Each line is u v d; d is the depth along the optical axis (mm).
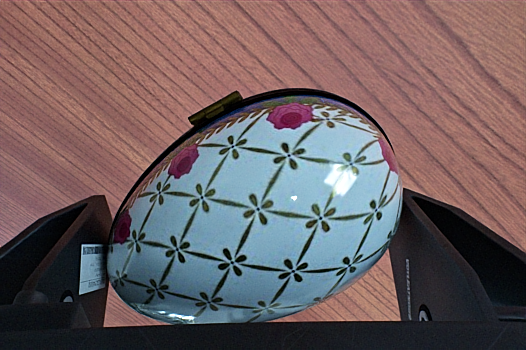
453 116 271
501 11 237
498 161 283
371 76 265
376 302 368
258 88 279
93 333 51
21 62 293
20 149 333
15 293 106
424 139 282
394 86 266
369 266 99
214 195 92
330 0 245
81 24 273
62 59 288
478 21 241
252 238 89
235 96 106
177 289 97
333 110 98
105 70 288
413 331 50
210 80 281
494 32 243
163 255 96
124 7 264
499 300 105
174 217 95
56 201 357
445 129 276
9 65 296
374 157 94
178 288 97
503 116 267
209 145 98
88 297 107
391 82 265
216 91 284
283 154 90
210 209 92
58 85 299
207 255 92
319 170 89
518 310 88
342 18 249
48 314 57
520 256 96
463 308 82
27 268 107
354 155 92
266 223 88
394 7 242
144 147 316
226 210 90
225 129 99
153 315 107
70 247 97
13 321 57
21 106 312
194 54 273
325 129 93
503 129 271
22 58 292
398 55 256
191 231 93
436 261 93
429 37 248
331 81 270
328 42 257
